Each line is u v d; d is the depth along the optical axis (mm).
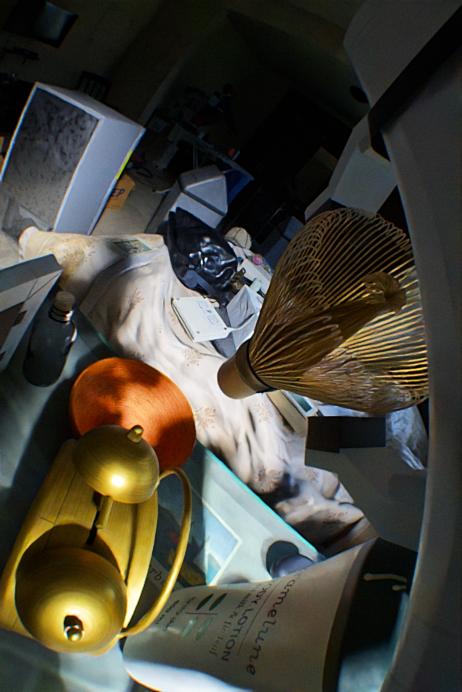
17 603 68
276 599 113
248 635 99
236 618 118
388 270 4296
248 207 4816
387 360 2765
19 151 1062
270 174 4456
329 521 833
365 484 57
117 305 903
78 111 953
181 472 124
